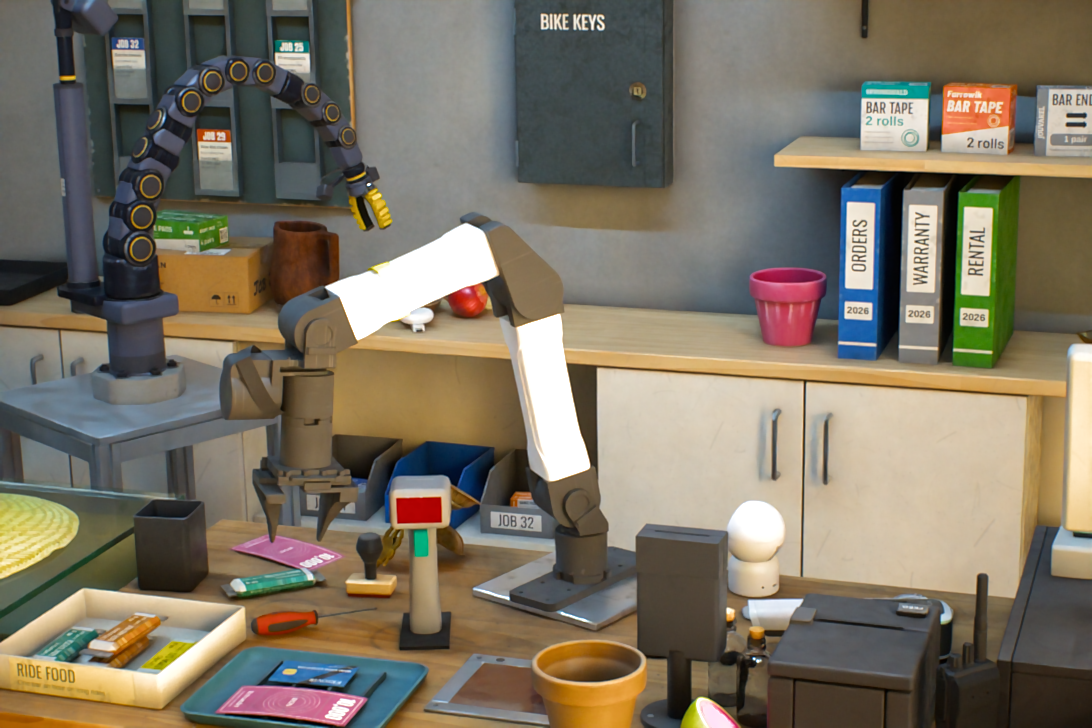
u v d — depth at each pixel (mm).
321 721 2039
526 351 2283
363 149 4167
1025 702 1937
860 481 3641
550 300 2259
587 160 3927
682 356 3683
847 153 3651
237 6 4156
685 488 3753
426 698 2120
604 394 3757
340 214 4221
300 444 2199
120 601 2325
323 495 2277
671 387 3711
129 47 4237
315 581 2441
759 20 3838
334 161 4175
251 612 2364
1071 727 1929
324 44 4116
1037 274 3793
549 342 2291
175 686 2130
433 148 4117
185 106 3560
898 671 1879
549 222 4077
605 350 3730
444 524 2198
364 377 4285
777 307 3702
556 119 3926
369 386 4286
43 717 2093
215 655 2213
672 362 3690
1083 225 3743
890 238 3687
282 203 4238
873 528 3655
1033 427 3640
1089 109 3546
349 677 2146
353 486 2214
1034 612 2048
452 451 4208
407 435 4287
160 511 2481
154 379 3574
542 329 2277
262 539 2604
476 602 2383
